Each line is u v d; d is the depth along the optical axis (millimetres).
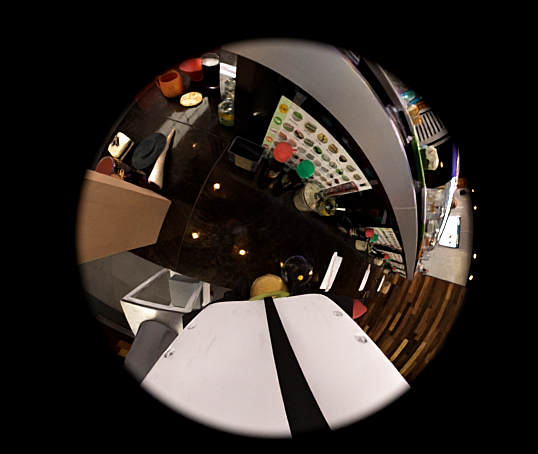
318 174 300
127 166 134
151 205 170
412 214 199
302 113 134
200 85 167
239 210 328
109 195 64
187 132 214
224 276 340
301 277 384
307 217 424
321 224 457
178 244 270
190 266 293
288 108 132
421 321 1086
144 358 131
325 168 261
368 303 2514
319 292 92
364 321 2341
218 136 256
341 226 453
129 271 607
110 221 78
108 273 476
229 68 172
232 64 167
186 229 275
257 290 117
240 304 65
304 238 434
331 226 483
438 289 1028
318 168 274
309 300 63
